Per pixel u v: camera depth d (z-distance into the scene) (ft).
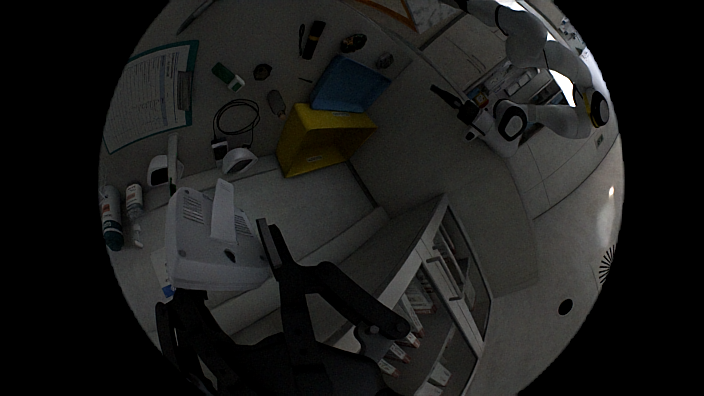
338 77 1.471
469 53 3.828
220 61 0.579
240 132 1.303
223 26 0.372
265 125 1.480
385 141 2.404
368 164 2.714
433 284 1.020
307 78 1.269
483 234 1.783
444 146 1.890
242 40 0.565
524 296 2.345
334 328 0.562
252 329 0.738
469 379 0.502
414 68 1.785
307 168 2.248
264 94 1.128
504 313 2.474
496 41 2.880
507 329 1.832
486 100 4.959
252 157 1.486
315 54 1.056
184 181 1.059
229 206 0.274
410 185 2.345
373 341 0.170
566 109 0.490
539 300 1.662
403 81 1.945
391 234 1.778
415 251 1.054
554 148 3.486
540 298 1.683
